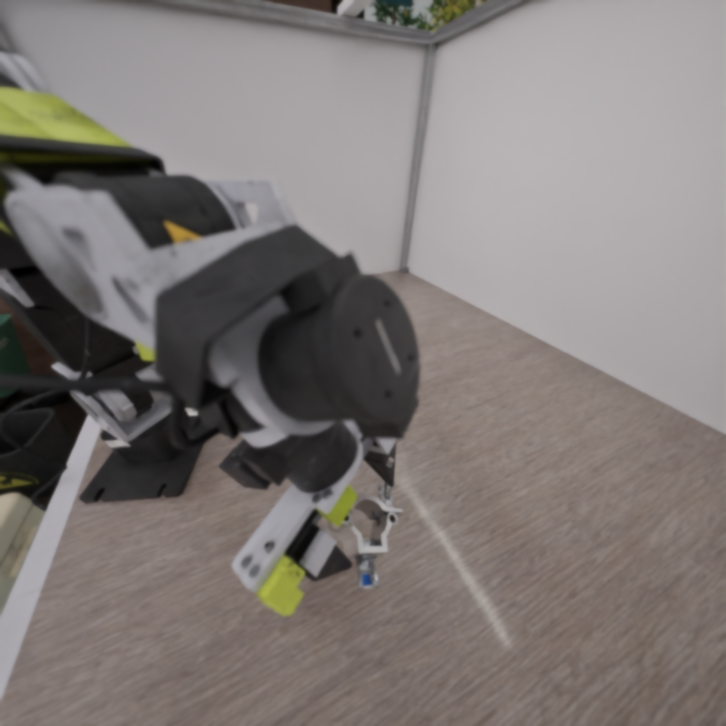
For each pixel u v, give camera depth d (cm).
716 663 23.0
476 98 63.4
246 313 7.9
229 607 26.2
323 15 58.2
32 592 27.4
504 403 47.9
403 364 10.6
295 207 79.4
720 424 42.3
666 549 29.8
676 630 24.7
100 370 27.6
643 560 29.0
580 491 35.1
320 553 16.4
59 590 27.3
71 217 7.5
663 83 38.6
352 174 80.3
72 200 7.0
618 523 32.0
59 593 27.1
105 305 10.1
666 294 43.9
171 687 22.2
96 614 25.8
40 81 15.1
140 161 13.8
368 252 97.3
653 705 21.3
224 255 8.6
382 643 24.1
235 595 26.9
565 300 57.6
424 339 65.3
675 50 37.0
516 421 44.6
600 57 43.6
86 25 48.7
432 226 87.3
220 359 9.1
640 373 49.5
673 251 42.0
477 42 59.9
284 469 15.4
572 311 57.0
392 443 21.7
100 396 28.5
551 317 61.2
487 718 20.8
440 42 67.6
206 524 32.2
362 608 26.0
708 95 35.6
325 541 16.7
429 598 26.6
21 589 27.6
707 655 23.4
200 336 7.5
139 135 58.9
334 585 27.5
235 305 8.0
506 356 59.4
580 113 47.5
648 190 42.7
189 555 29.6
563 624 25.0
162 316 8.0
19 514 90.4
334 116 70.6
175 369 8.9
